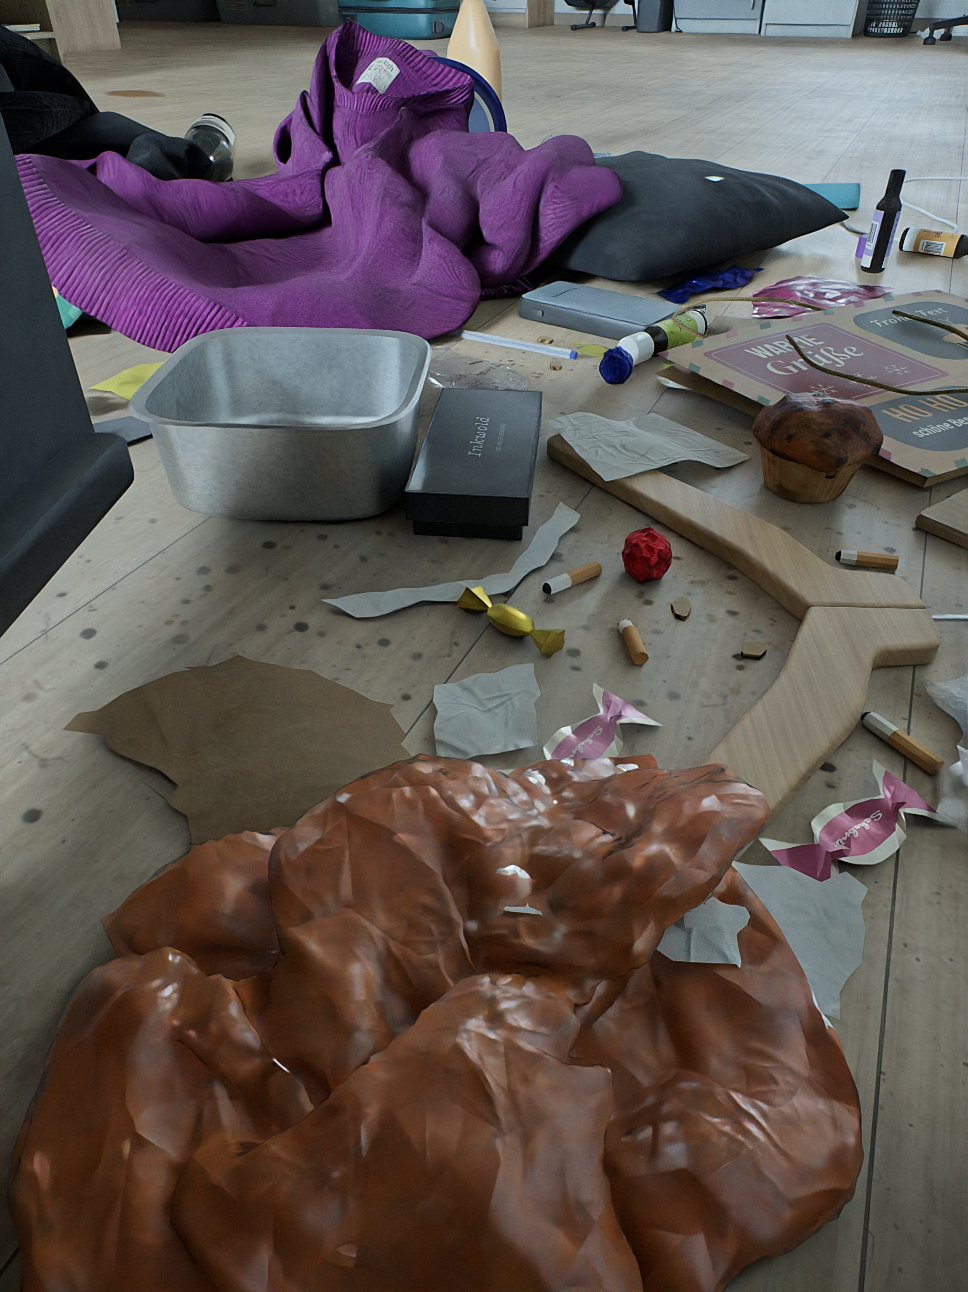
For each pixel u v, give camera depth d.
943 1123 0.242
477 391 0.588
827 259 0.974
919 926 0.292
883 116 1.935
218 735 0.359
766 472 0.530
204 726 0.363
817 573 0.440
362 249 0.880
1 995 0.271
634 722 0.363
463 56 1.309
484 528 0.487
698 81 2.557
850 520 0.509
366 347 0.570
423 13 3.945
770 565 0.446
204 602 0.440
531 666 0.391
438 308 0.756
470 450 0.515
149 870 0.309
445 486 0.478
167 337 0.703
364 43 1.009
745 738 0.344
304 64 2.971
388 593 0.440
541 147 0.902
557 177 0.828
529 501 0.477
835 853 0.307
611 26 5.087
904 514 0.515
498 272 0.819
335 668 0.399
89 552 0.478
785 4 4.218
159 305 0.698
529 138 1.681
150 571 0.463
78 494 0.315
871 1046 0.259
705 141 1.654
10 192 0.296
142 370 0.685
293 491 0.480
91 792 0.338
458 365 0.709
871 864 0.306
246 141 1.634
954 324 0.677
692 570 0.466
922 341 0.654
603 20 5.101
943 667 0.401
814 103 2.128
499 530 0.487
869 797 0.331
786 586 0.432
